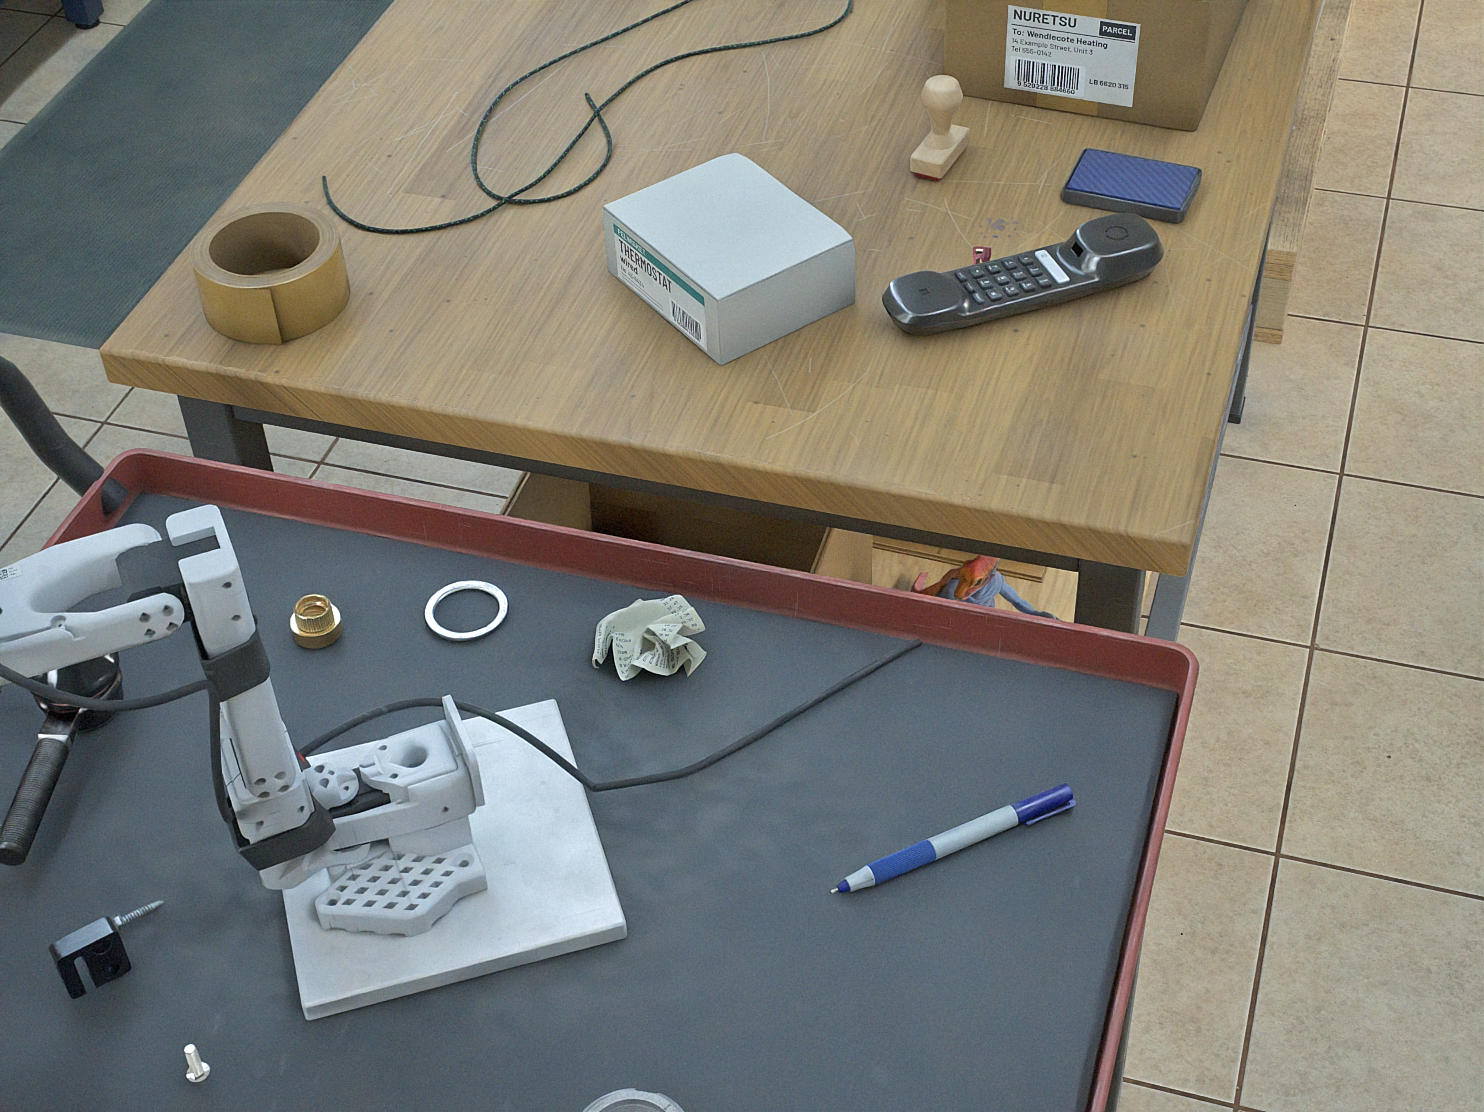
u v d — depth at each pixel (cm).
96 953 110.4
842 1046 107.8
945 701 124.6
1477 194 299.7
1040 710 123.8
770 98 170.0
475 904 113.1
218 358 147.8
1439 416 265.4
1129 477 135.6
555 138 166.8
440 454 150.8
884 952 111.9
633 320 149.4
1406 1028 201.4
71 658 95.5
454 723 111.2
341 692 126.8
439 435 144.4
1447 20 334.1
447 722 113.3
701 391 143.4
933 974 110.7
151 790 121.8
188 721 125.6
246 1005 110.9
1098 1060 107.1
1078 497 134.4
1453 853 216.1
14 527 259.6
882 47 175.0
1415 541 249.3
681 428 140.7
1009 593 201.3
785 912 113.9
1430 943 208.3
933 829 117.7
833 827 118.0
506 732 121.9
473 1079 107.1
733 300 142.4
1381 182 302.7
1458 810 220.1
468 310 150.9
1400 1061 198.8
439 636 129.9
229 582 96.7
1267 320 274.9
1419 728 228.4
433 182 162.9
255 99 328.8
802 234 146.6
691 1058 107.6
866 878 114.1
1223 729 229.2
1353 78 322.9
